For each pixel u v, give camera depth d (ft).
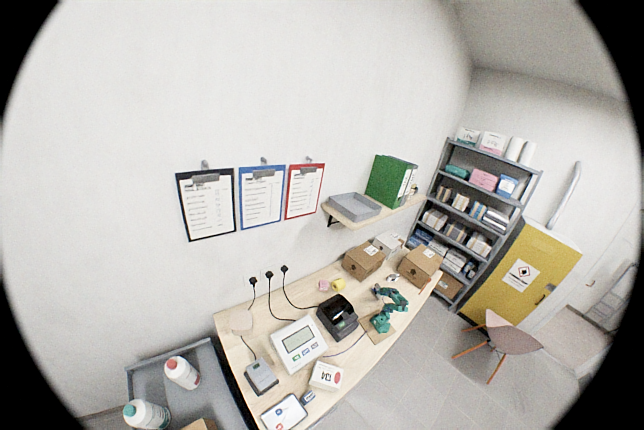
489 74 4.663
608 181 2.254
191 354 1.900
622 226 1.919
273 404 1.446
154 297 1.637
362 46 1.931
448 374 3.708
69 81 0.568
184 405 1.300
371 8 1.704
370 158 3.096
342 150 2.574
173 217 1.506
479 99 5.216
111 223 1.118
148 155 1.163
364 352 2.193
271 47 1.375
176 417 1.145
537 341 2.250
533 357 3.578
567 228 3.405
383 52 2.176
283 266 2.833
